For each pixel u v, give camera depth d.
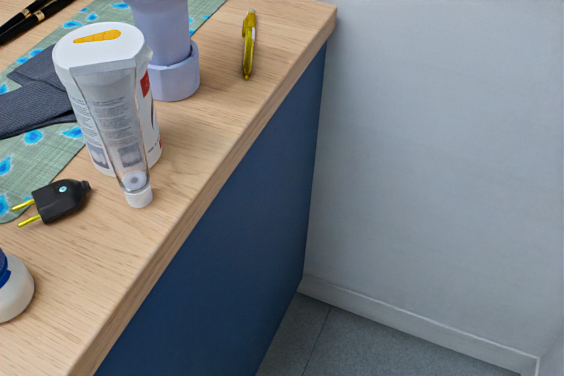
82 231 0.370
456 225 0.826
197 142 0.440
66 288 0.336
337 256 1.032
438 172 0.762
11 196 0.388
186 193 0.400
